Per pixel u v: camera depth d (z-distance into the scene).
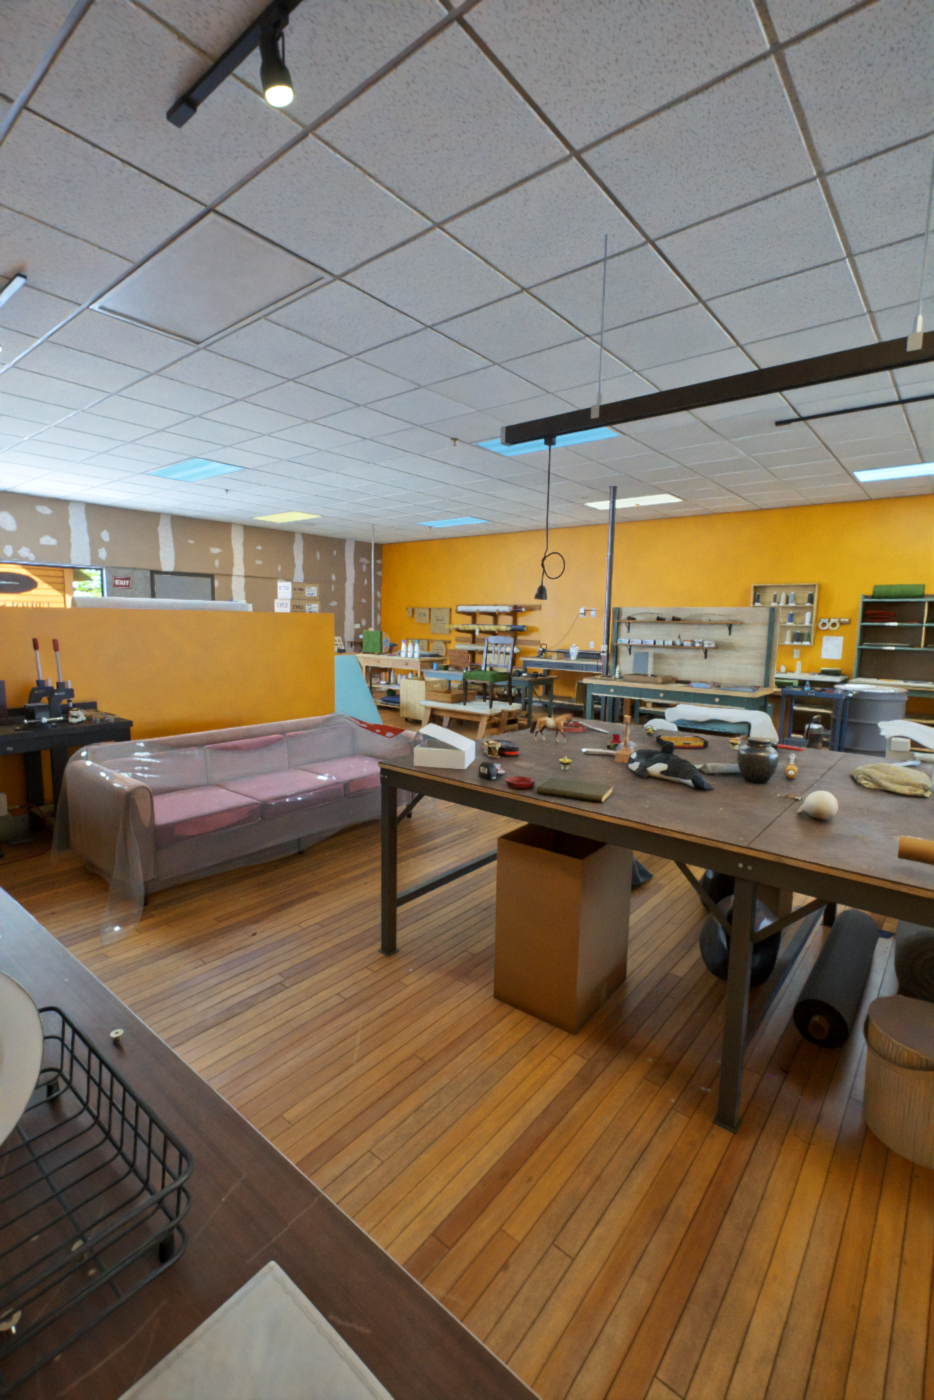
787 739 6.230
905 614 7.437
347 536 11.891
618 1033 2.264
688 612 6.721
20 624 4.122
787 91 1.806
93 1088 0.760
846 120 1.896
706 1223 1.554
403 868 3.723
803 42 1.645
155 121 1.945
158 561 9.558
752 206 2.296
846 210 2.309
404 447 5.615
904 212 2.314
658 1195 1.628
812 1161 1.738
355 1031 2.251
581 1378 1.232
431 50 1.686
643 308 3.054
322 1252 0.569
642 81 1.771
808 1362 1.264
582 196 2.254
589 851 2.653
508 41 1.656
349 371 3.901
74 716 3.951
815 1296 1.389
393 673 10.486
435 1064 2.092
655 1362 1.260
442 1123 1.848
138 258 2.696
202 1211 0.606
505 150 2.040
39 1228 0.586
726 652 6.506
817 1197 1.629
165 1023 2.278
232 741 4.183
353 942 2.867
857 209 2.302
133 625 4.672
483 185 2.207
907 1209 1.601
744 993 1.783
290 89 1.586
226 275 2.826
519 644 11.007
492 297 2.973
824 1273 1.438
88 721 4.072
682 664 6.812
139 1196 0.620
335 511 9.091
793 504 7.983
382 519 9.762
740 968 1.783
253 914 3.120
